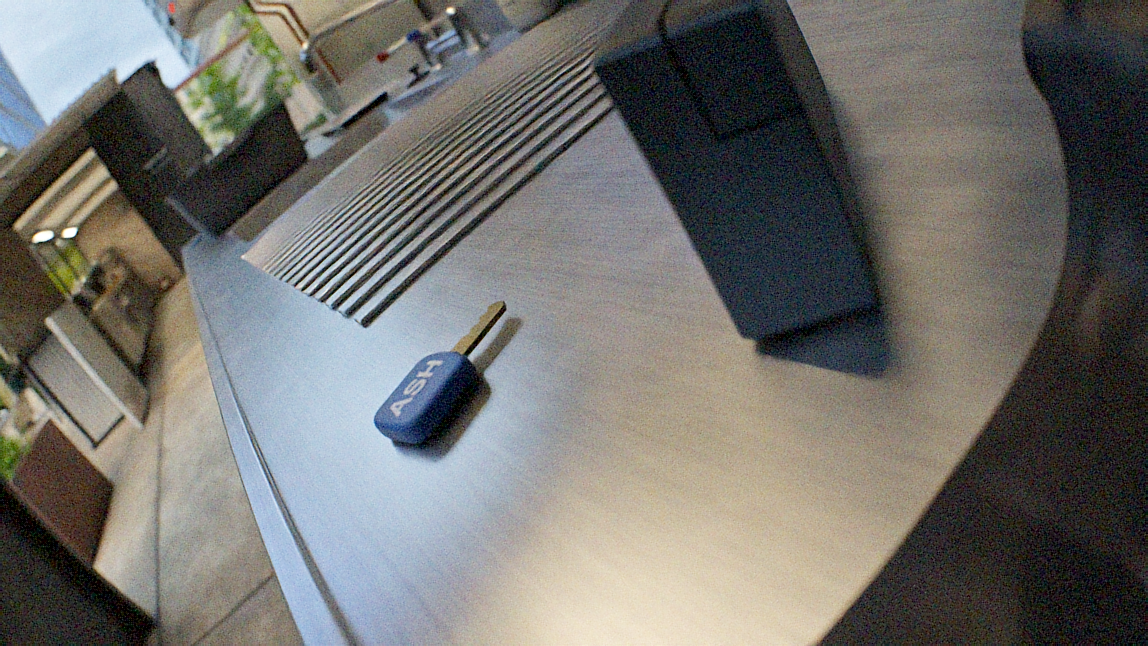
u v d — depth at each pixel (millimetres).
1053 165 130
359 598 150
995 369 103
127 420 5227
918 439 103
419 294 288
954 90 180
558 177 309
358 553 165
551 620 117
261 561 2068
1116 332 87
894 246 144
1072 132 89
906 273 135
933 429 103
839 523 100
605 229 236
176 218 5413
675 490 126
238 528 2351
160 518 2917
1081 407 84
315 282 406
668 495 126
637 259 206
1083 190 93
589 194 270
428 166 488
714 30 105
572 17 769
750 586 101
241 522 2376
